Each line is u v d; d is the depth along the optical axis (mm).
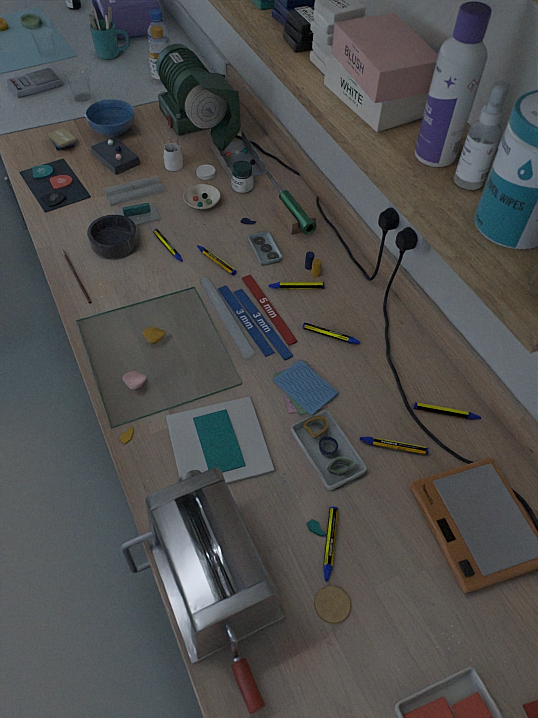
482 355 1090
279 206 1376
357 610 881
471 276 737
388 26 915
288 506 973
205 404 1086
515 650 855
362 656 845
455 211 802
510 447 1049
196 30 1813
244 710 802
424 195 821
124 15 1824
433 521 943
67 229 1355
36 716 1576
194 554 788
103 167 1494
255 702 776
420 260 1168
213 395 1098
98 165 1498
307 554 927
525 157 673
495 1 814
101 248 1278
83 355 1145
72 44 1850
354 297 1253
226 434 1039
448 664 842
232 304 1229
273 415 1076
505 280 727
